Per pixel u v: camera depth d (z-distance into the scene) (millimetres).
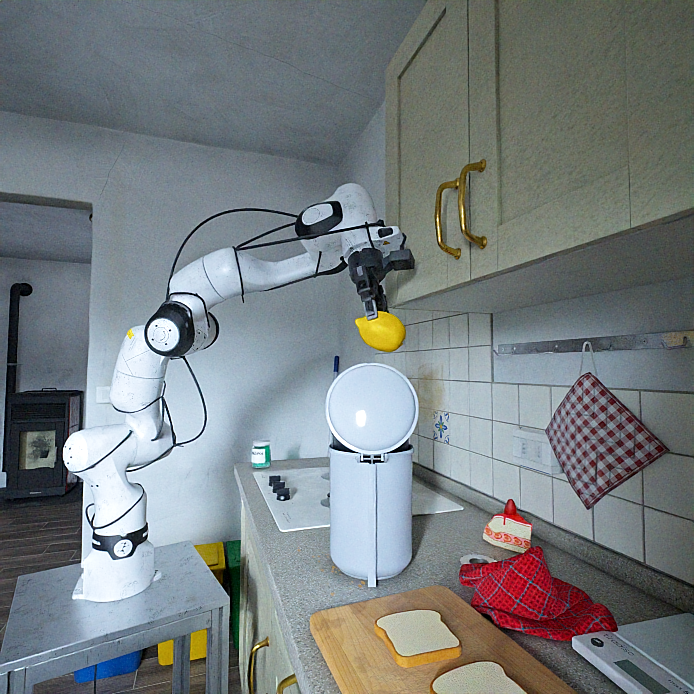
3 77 1739
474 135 725
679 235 476
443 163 833
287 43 1573
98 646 836
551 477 940
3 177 1965
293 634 611
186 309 923
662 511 716
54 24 1486
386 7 1406
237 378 2269
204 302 945
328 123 2076
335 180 2500
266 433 2303
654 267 626
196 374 2200
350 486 771
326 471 1551
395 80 1035
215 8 1421
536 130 599
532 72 609
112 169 2112
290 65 1686
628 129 460
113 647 850
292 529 996
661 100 427
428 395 1454
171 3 1403
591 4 517
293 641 597
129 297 2113
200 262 941
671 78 418
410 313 1593
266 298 2339
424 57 915
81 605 942
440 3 841
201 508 2180
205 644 1884
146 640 882
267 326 2332
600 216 491
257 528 1012
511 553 881
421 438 1493
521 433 977
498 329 1131
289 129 2136
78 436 942
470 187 733
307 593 722
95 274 2070
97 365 2054
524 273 669
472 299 923
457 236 767
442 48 845
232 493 2233
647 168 439
